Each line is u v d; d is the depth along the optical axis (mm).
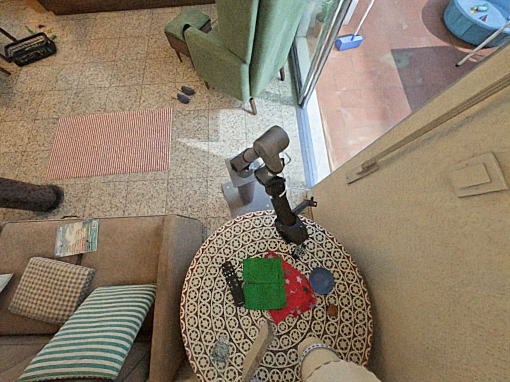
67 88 1973
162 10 2253
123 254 1053
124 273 1027
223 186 1587
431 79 1822
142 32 2162
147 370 794
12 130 1851
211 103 1846
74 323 779
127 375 687
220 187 1599
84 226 1102
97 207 1593
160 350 786
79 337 724
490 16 2003
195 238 1251
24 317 989
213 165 1659
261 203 1533
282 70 1779
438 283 482
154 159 1692
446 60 1878
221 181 1614
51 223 1145
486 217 377
